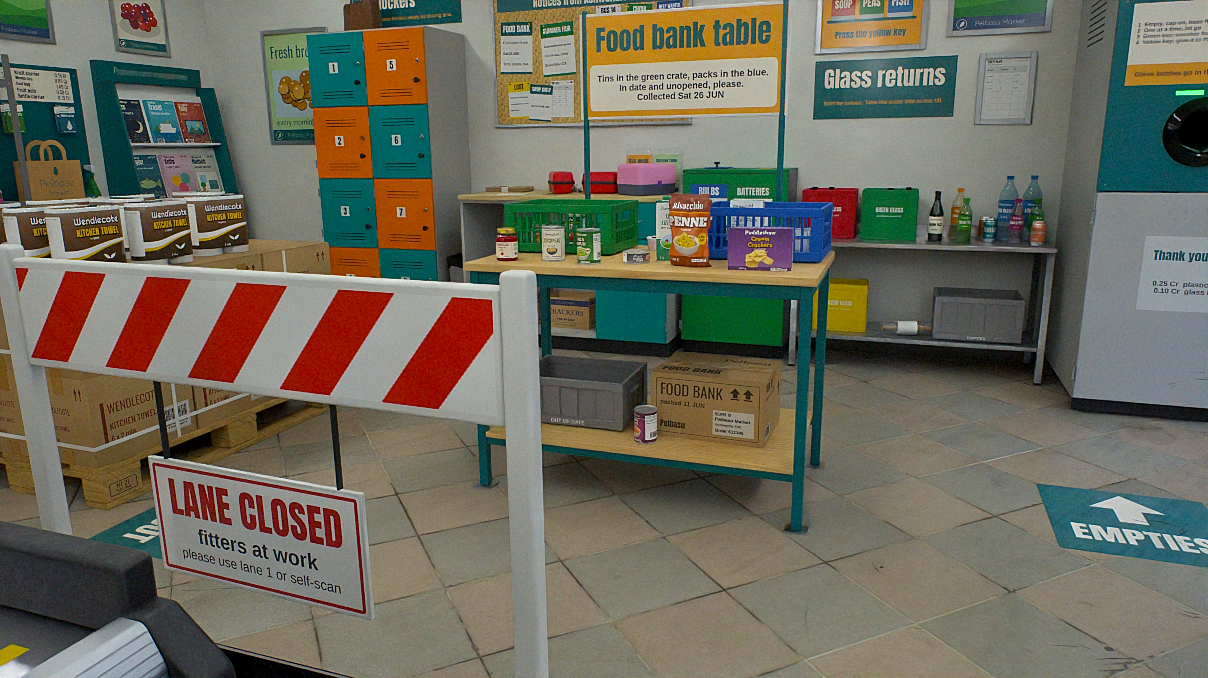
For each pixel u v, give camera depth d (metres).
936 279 4.356
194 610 2.077
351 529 1.168
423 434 3.331
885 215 4.130
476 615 2.040
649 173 4.348
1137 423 3.361
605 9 4.635
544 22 4.776
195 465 1.264
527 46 4.842
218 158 5.624
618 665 1.837
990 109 4.094
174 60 5.404
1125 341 3.352
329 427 3.428
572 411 2.794
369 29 4.692
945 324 4.036
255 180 5.763
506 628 1.983
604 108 2.989
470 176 5.166
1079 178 3.618
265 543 1.241
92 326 1.273
